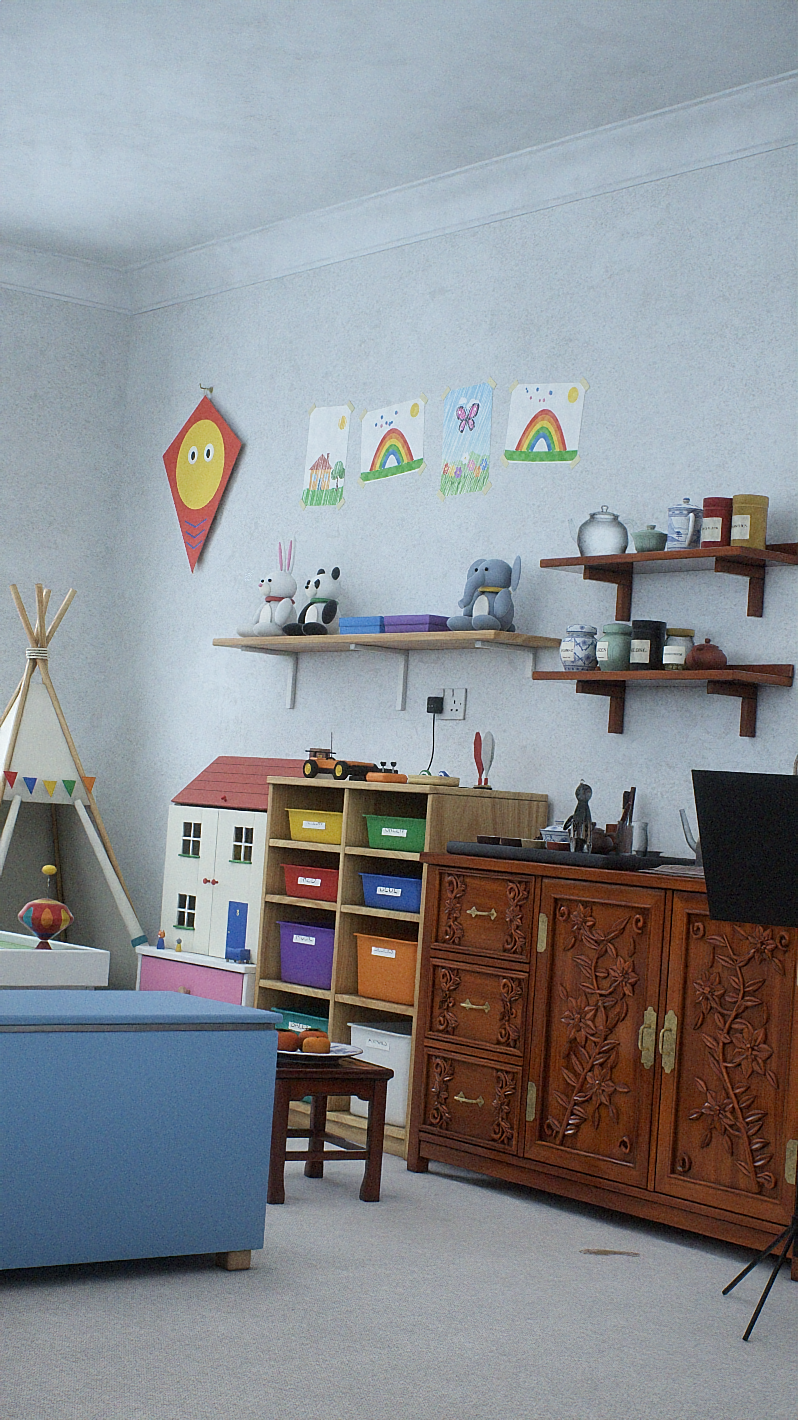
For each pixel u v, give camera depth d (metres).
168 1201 3.979
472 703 6.037
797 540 5.140
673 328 5.526
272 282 6.992
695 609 5.387
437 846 5.510
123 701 7.521
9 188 6.602
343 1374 3.407
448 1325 3.774
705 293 5.445
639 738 5.507
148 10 4.999
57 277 7.468
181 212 6.742
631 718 5.535
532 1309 3.939
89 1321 3.630
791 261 5.225
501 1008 5.106
